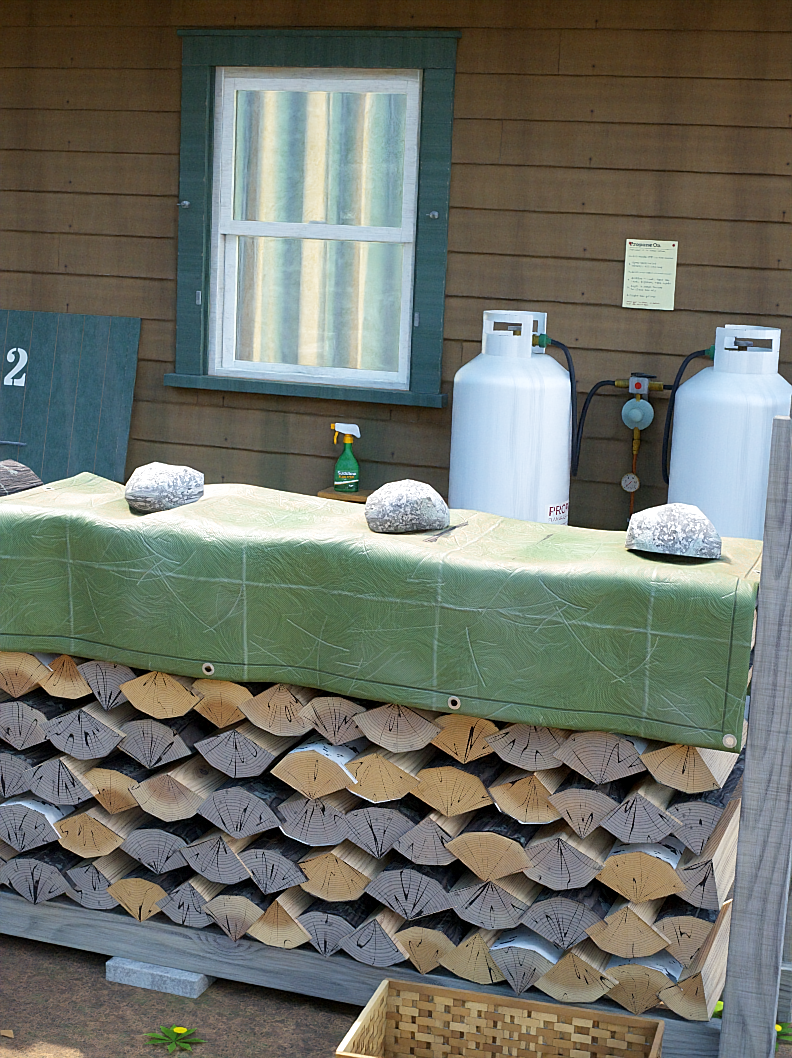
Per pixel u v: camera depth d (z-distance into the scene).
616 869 3.044
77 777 3.364
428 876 3.168
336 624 3.103
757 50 5.142
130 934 3.412
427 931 3.187
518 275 5.494
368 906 3.322
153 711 3.279
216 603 3.158
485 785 3.105
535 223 5.452
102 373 5.974
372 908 3.325
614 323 5.418
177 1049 3.145
